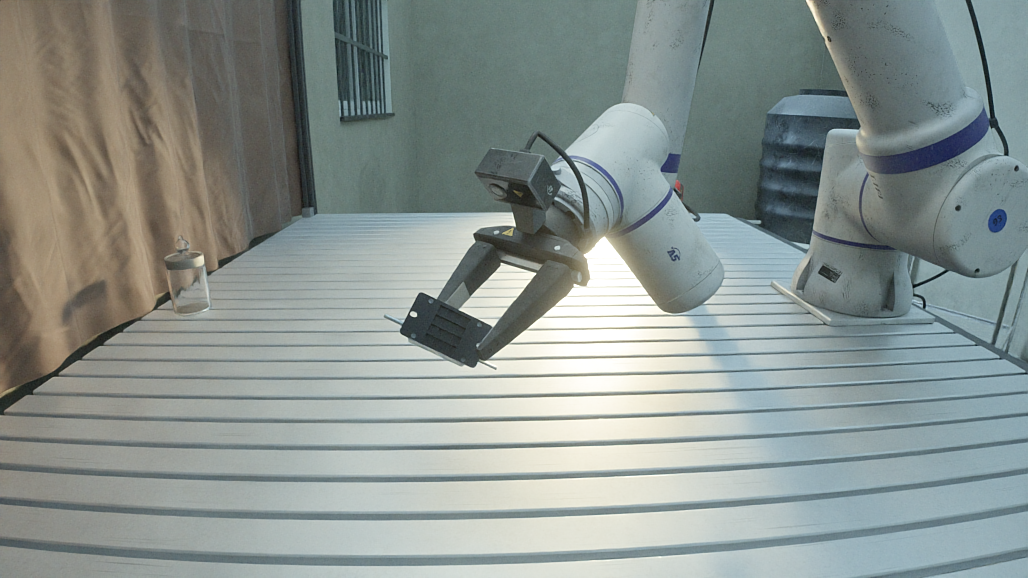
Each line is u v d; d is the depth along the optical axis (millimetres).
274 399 602
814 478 467
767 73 4352
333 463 488
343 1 2245
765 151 3779
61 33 642
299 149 1524
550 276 506
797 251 1244
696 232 643
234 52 1182
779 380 645
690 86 719
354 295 924
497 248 574
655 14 685
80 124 691
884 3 537
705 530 411
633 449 515
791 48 4293
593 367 679
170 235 920
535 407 588
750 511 430
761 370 678
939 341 750
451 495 451
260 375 645
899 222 673
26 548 372
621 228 627
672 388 628
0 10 536
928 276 3251
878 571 361
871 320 808
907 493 440
